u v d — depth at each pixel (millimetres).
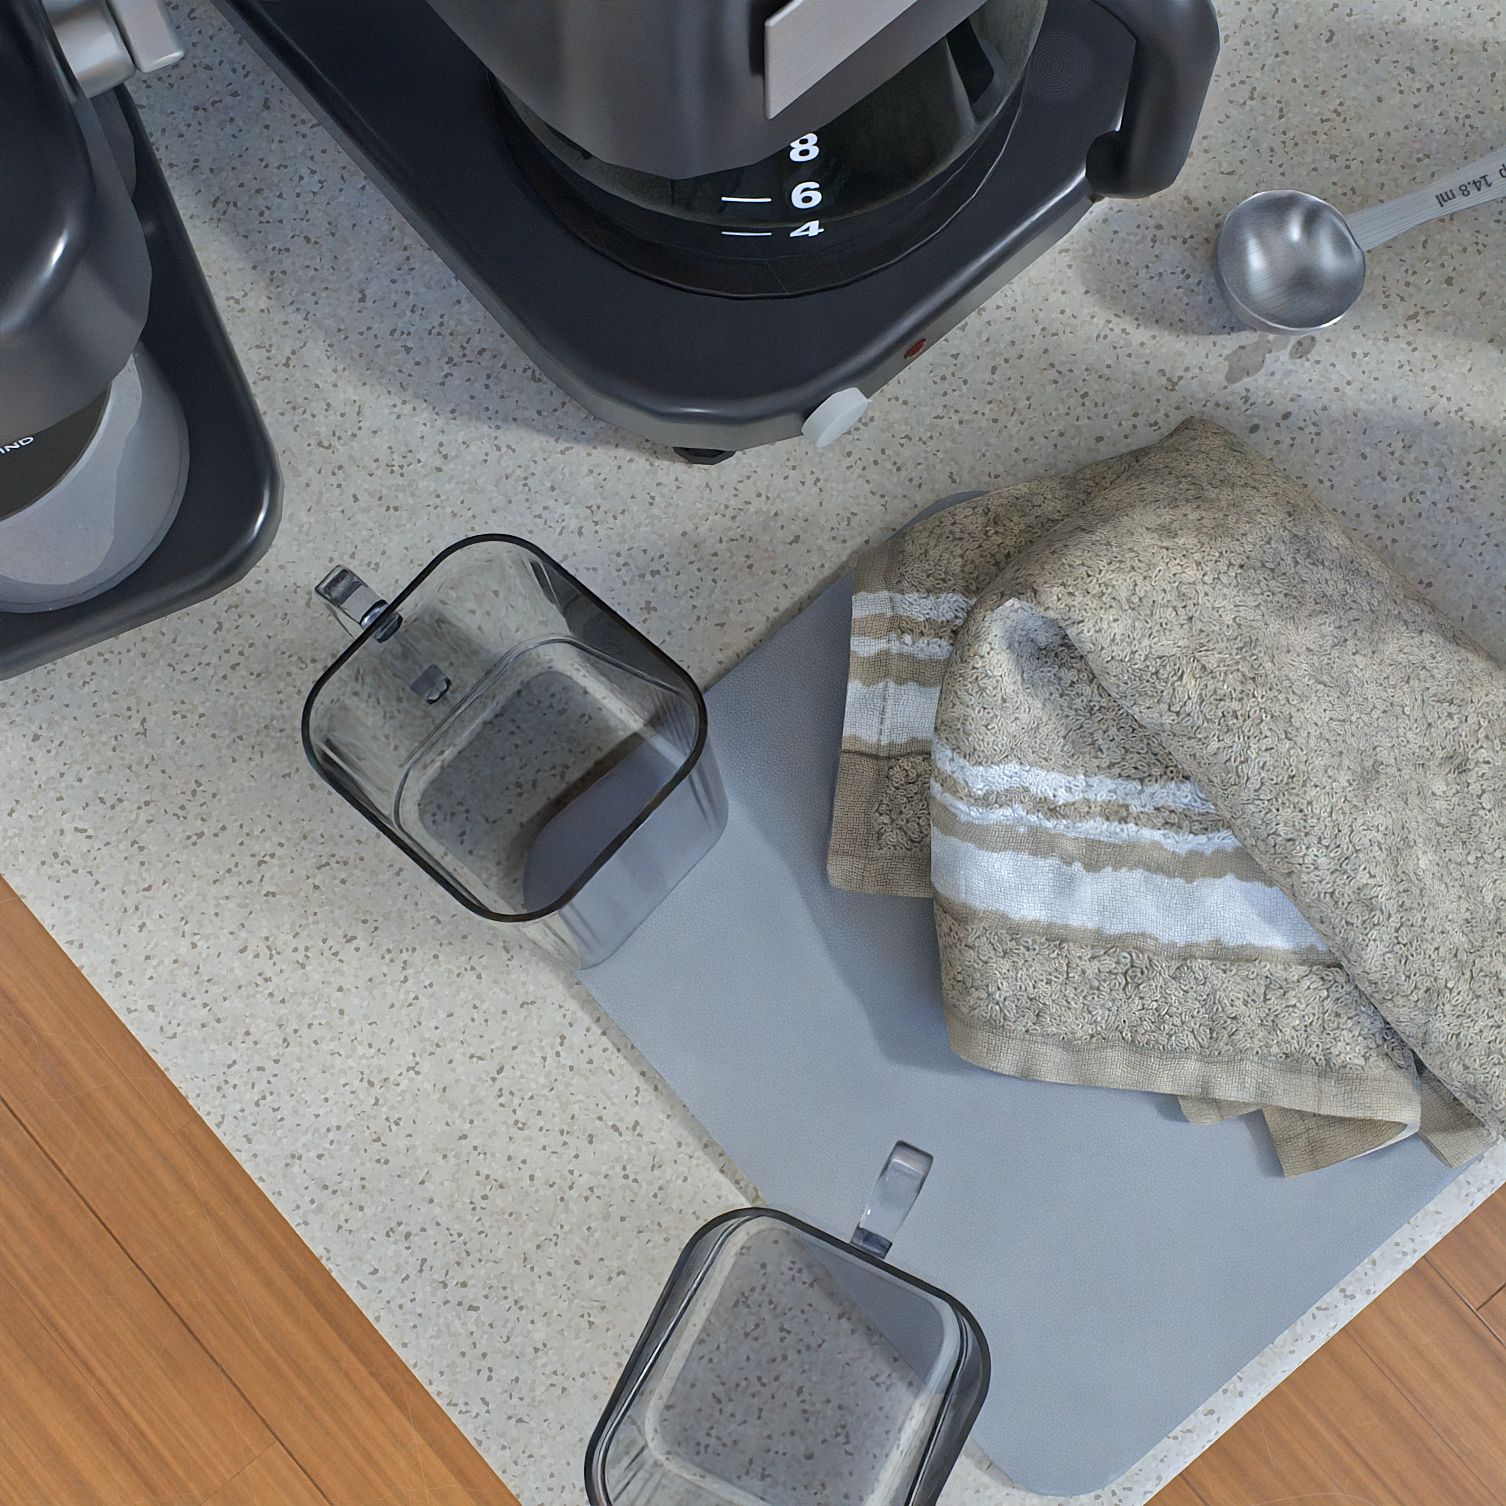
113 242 550
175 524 686
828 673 696
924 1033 680
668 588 705
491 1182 680
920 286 674
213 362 693
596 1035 686
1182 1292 669
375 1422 1563
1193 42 555
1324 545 655
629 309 674
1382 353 712
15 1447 1564
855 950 684
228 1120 684
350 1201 680
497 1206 679
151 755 700
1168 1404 664
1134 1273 670
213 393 691
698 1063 680
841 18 443
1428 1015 635
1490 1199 1572
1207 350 713
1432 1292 1564
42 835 697
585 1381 671
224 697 702
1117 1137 675
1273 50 727
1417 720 653
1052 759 649
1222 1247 670
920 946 684
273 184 726
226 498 687
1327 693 639
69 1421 1566
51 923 693
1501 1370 1556
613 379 672
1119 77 682
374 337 718
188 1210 1585
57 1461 1562
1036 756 649
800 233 627
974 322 716
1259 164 722
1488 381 710
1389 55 726
